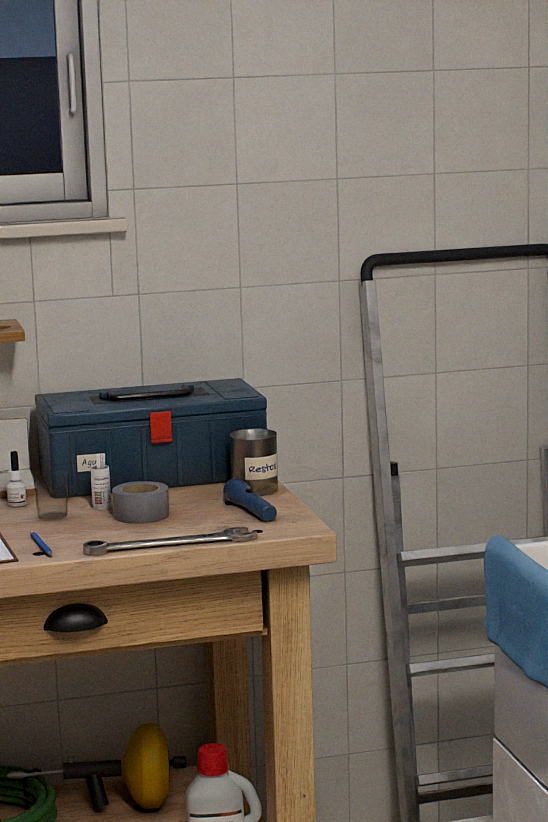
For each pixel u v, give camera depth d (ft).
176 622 9.080
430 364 11.145
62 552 8.818
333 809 11.644
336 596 11.319
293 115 10.568
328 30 10.513
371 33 10.586
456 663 10.827
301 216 10.716
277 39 10.444
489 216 11.036
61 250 10.376
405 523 11.336
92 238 10.409
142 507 9.287
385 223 10.866
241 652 10.847
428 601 11.109
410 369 11.117
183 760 10.658
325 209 10.746
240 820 9.655
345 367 11.000
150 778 10.266
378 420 10.771
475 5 10.718
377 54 10.623
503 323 11.217
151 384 10.695
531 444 11.451
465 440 11.322
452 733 11.756
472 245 11.048
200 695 11.218
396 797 11.749
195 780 9.649
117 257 10.473
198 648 11.146
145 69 10.277
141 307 10.576
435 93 10.772
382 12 10.576
